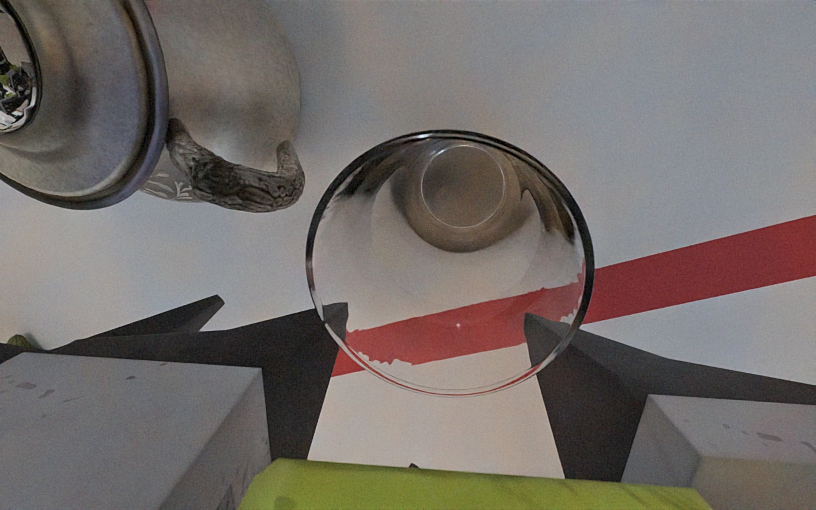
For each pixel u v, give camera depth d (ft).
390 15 0.629
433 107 0.671
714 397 0.188
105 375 0.168
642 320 0.752
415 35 0.634
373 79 0.671
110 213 0.874
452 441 0.956
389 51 0.650
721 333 0.734
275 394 0.198
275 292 0.878
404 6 0.621
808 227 0.640
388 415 0.960
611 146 0.646
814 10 0.537
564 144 0.657
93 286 0.967
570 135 0.650
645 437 0.175
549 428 0.889
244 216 0.817
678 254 0.693
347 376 0.935
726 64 0.577
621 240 0.701
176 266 0.899
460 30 0.620
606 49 0.596
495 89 0.644
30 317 1.050
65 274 0.968
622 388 0.196
